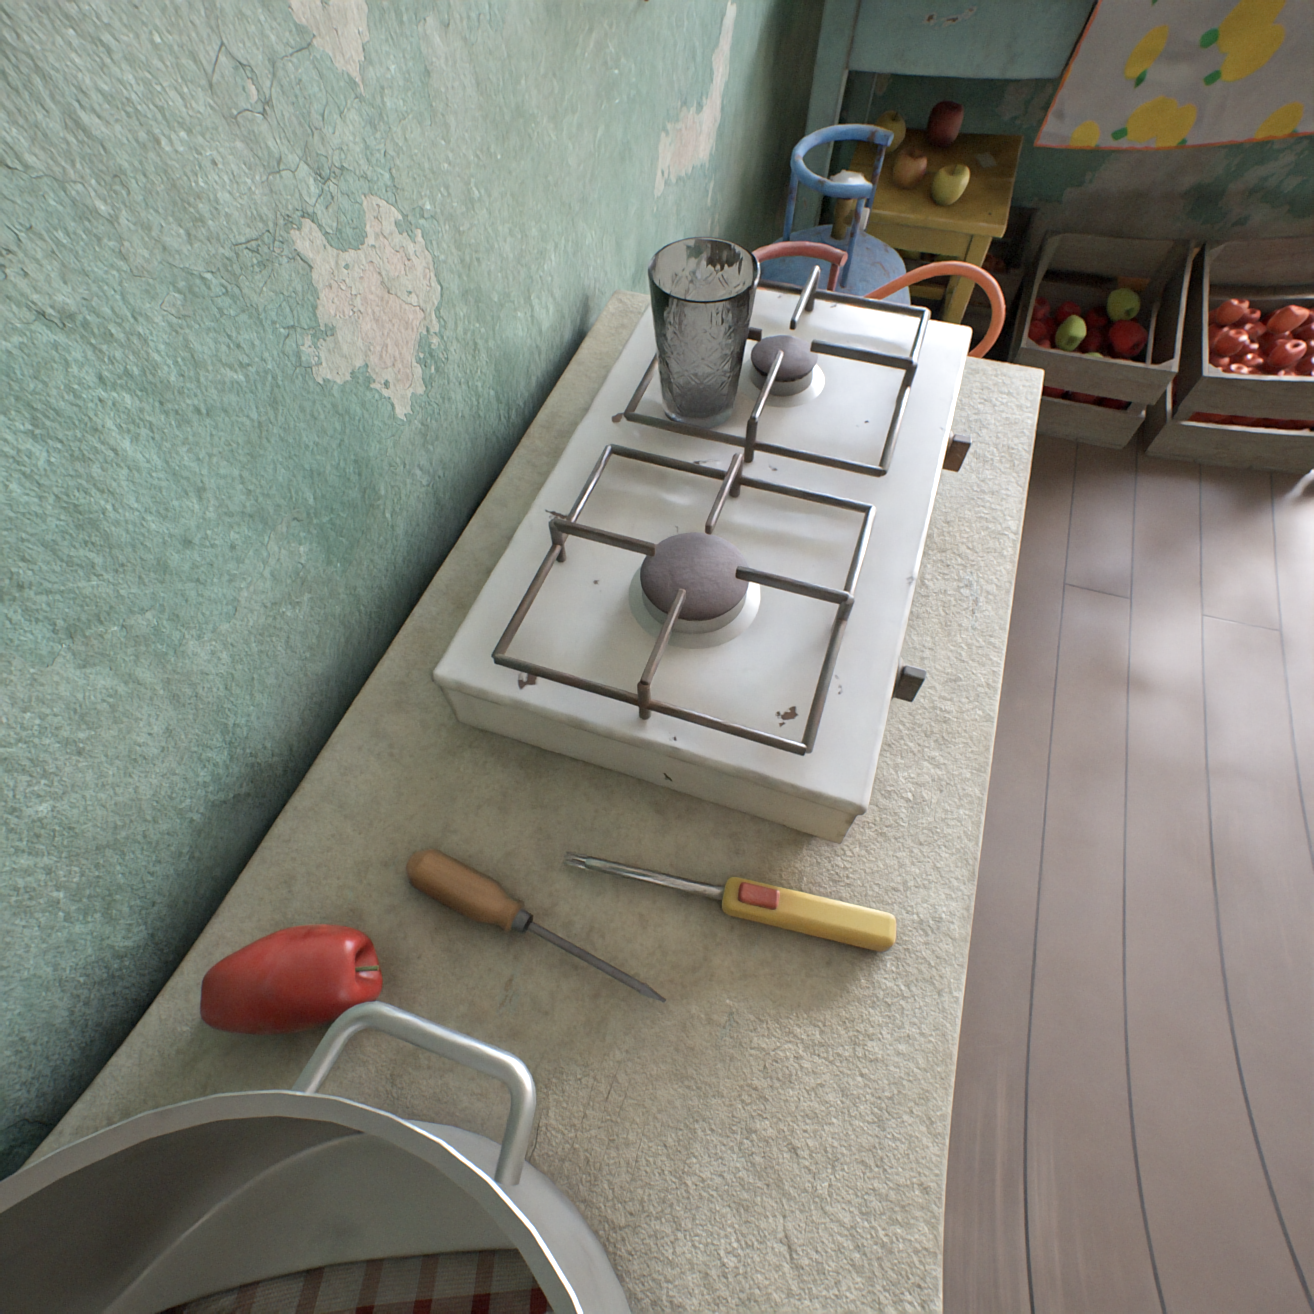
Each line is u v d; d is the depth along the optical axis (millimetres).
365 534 588
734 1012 472
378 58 484
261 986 431
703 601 505
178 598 438
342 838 534
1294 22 1197
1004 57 1303
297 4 430
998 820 1286
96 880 444
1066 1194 1023
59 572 373
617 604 539
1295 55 1214
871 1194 424
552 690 501
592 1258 360
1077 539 1612
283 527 502
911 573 550
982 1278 982
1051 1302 977
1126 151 1892
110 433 377
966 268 1003
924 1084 451
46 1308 371
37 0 338
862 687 500
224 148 401
